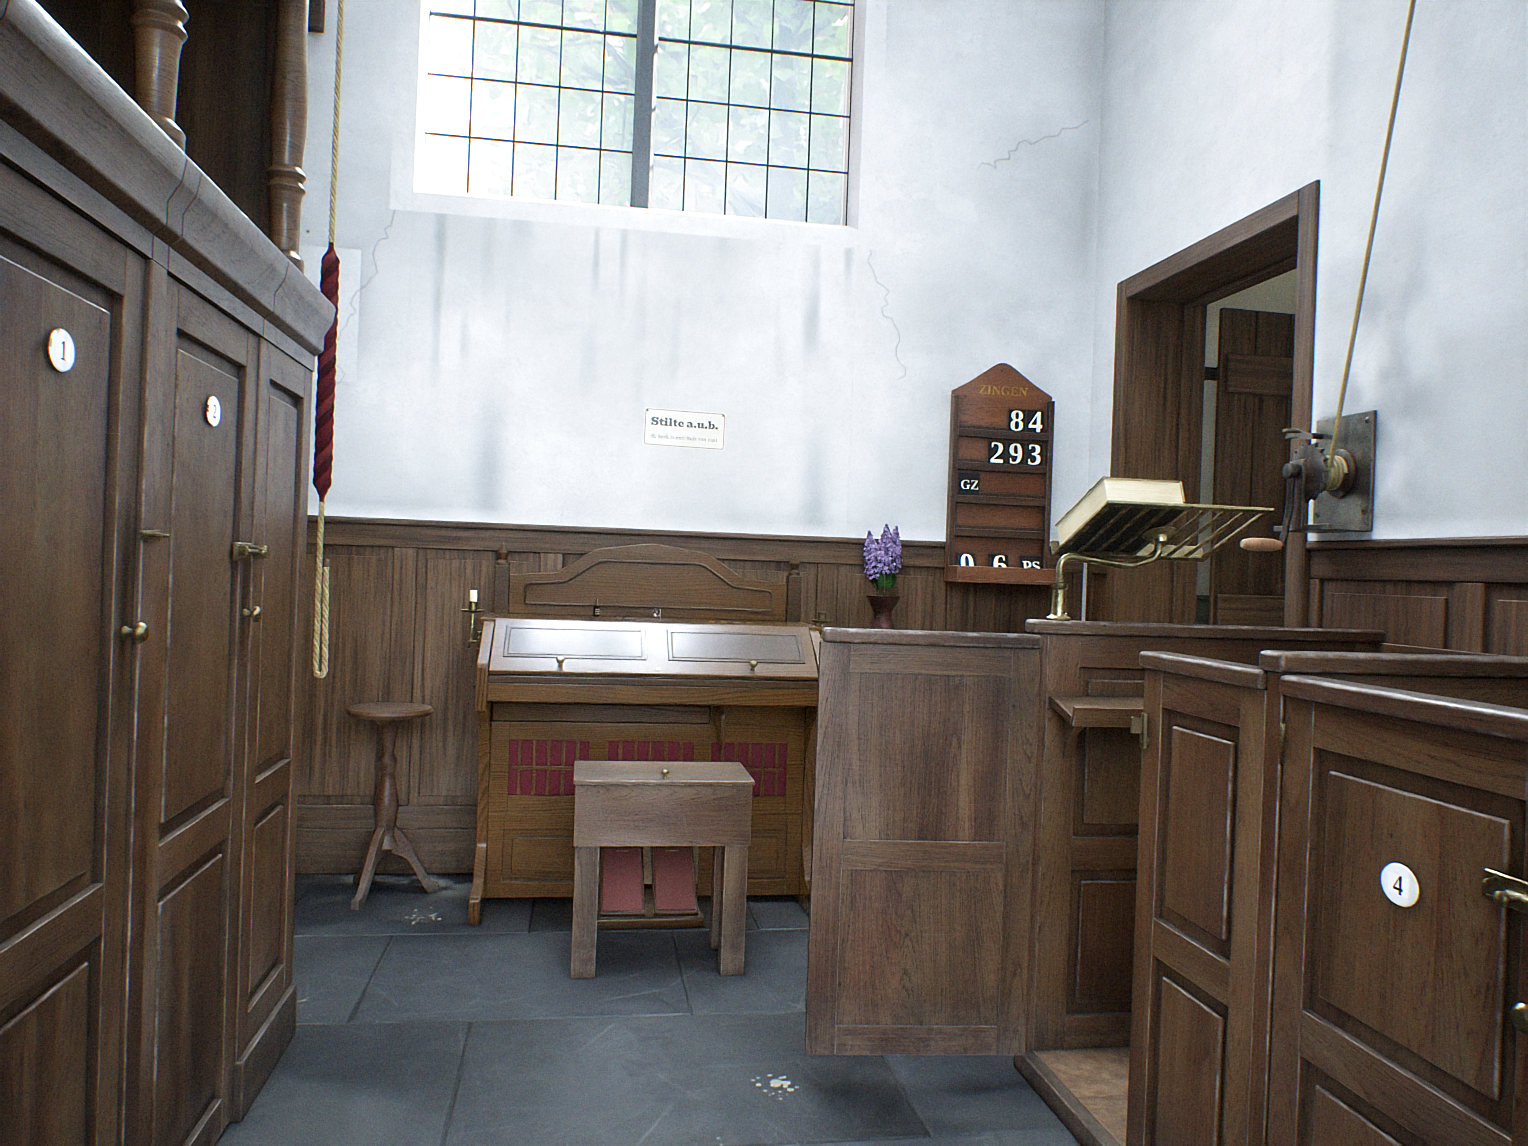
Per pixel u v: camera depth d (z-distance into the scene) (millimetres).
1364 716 1465
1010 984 2499
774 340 4135
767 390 4133
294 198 2337
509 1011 2780
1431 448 2570
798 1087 2429
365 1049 2533
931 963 2489
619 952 3231
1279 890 1628
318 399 3080
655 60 4210
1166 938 1929
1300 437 2869
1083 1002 2568
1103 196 4292
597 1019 2752
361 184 3893
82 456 1444
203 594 1927
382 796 3662
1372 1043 1444
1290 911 1601
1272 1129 1622
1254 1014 1671
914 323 4222
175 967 1851
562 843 3645
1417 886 1360
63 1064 1447
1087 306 4334
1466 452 2466
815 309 4159
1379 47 2786
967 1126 2283
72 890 1479
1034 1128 2284
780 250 4136
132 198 1496
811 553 4173
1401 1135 1387
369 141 3896
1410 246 2658
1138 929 2025
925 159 4223
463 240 3951
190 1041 1936
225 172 2529
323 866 3895
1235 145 3409
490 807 3604
